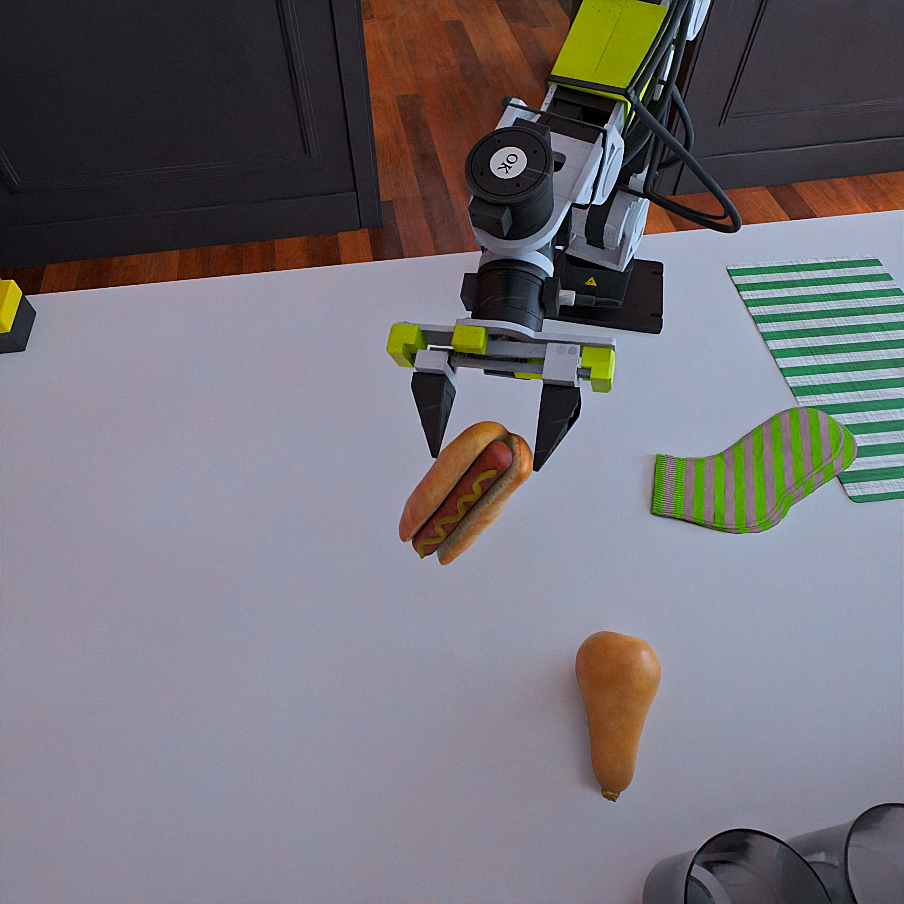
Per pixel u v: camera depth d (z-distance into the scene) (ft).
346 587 1.959
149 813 1.613
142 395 2.384
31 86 5.477
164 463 2.213
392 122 8.473
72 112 5.700
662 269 2.763
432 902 1.512
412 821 1.607
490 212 1.330
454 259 2.838
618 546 2.044
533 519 2.098
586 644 1.700
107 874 1.539
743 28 6.187
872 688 1.799
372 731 1.726
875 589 1.967
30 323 2.567
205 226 6.778
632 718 1.607
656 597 1.947
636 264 2.780
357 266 2.807
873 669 1.829
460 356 1.617
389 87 9.000
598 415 2.345
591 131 1.574
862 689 1.797
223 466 2.207
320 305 2.666
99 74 5.498
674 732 1.729
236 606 1.922
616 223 2.254
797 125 7.166
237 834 1.588
